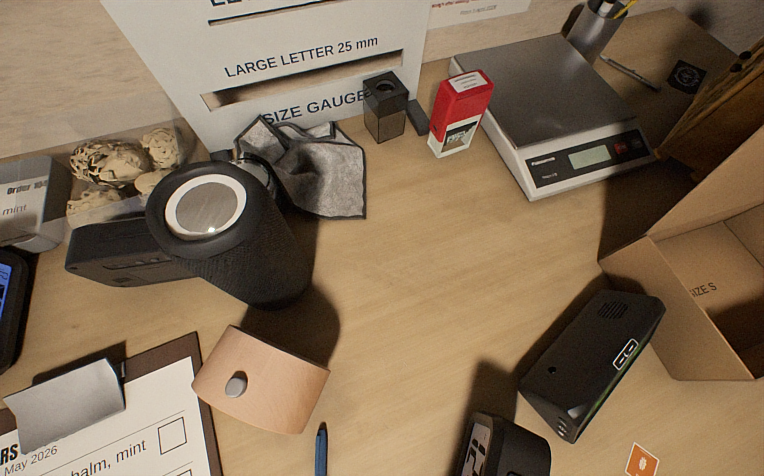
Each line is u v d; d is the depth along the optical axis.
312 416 0.295
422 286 0.355
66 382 0.282
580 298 0.357
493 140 0.440
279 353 0.228
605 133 0.428
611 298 0.320
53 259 0.352
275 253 0.230
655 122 0.488
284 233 0.239
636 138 0.429
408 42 0.383
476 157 0.443
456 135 0.423
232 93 0.454
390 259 0.369
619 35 0.588
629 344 0.268
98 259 0.271
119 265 0.288
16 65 0.336
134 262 0.290
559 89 0.454
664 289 0.304
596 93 0.453
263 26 0.305
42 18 0.312
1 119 0.375
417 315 0.341
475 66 0.470
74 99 0.385
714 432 0.302
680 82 0.533
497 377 0.316
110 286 0.341
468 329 0.336
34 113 0.382
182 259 0.186
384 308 0.343
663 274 0.301
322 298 0.345
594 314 0.315
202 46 0.300
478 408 0.303
